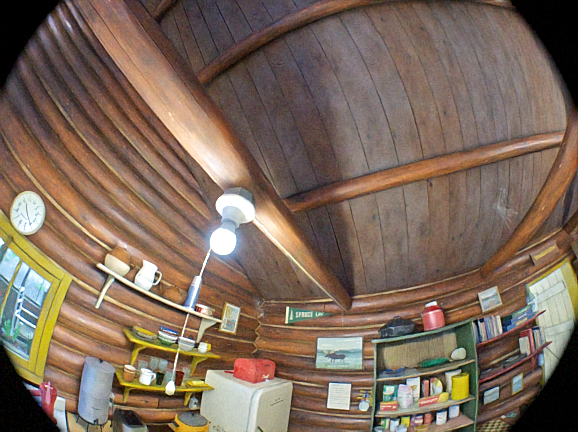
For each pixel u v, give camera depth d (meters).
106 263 0.676
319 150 1.232
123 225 0.945
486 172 0.801
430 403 0.509
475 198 0.924
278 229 0.609
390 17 0.576
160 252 1.192
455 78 0.623
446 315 1.067
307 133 1.200
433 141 0.914
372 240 1.414
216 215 1.832
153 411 0.540
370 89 0.918
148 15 0.154
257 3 0.745
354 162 1.191
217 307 1.577
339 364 1.288
